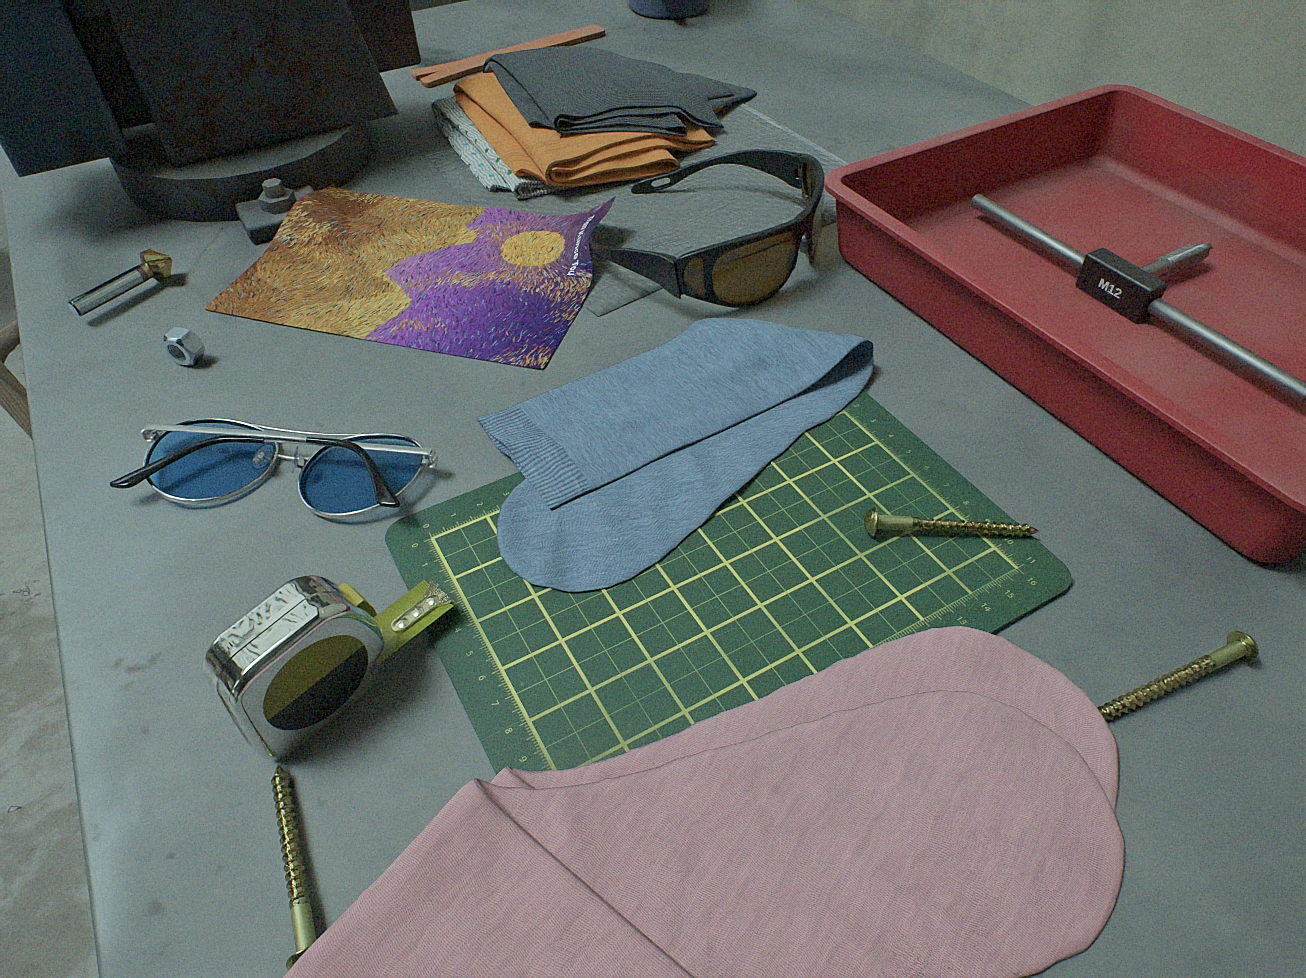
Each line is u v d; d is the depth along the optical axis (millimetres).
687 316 500
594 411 440
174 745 323
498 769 311
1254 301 494
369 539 390
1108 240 540
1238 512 362
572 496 396
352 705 333
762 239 477
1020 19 690
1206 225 550
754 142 646
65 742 1274
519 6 857
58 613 365
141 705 334
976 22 726
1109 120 593
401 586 371
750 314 501
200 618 362
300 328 499
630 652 343
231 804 307
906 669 333
